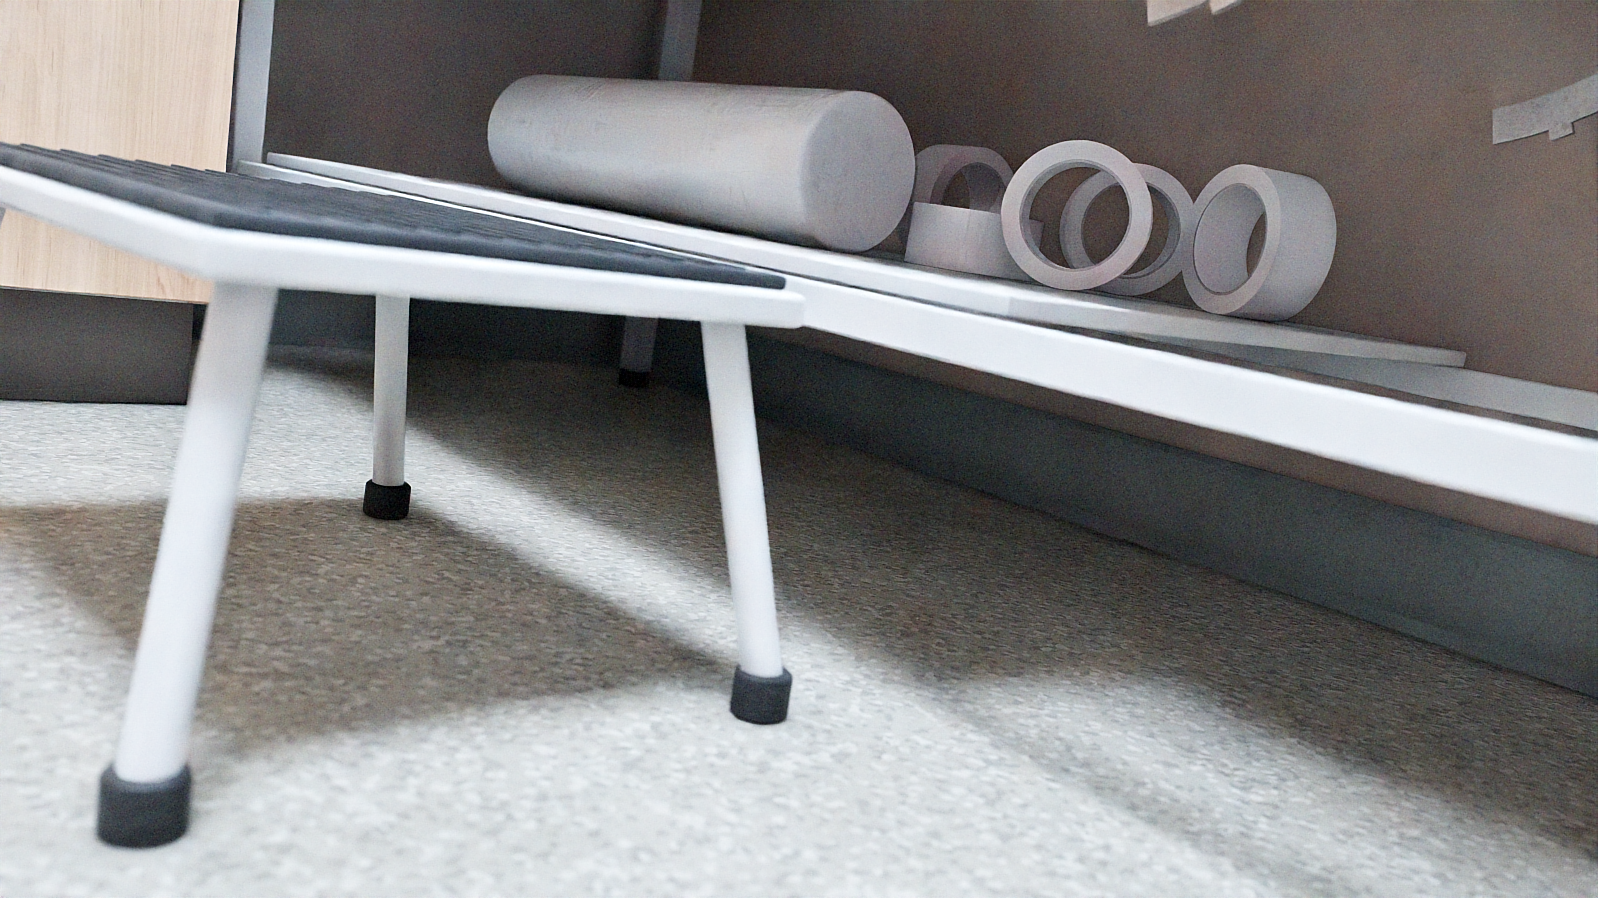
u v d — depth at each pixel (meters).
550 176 1.342
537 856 0.544
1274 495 1.256
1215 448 1.314
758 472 0.710
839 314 0.764
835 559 1.100
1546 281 1.094
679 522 1.142
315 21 1.718
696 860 0.562
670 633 0.848
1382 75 1.196
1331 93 1.230
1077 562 1.231
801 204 1.053
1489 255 1.127
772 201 1.078
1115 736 0.790
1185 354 1.340
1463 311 1.142
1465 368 1.140
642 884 0.535
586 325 2.050
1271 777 0.765
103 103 1.143
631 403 1.740
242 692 0.658
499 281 0.572
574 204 1.333
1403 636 1.149
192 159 1.196
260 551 0.882
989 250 1.084
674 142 1.163
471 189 1.243
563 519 1.090
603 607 0.878
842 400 1.693
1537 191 1.100
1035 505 1.453
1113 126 1.406
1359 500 1.198
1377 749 0.844
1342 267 1.221
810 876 0.564
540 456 1.320
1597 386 1.066
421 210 0.747
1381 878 0.654
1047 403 1.467
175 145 1.185
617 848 0.561
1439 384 1.056
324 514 0.994
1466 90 1.142
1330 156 1.230
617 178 1.243
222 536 0.520
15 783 0.539
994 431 1.508
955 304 0.729
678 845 0.572
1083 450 1.417
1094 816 0.671
